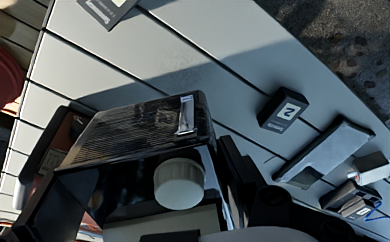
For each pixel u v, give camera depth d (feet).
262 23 0.785
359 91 3.943
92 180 0.340
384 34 3.267
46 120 1.016
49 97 0.938
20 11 1.479
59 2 0.706
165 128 0.360
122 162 0.322
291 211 0.273
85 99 0.953
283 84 0.952
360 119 1.104
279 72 0.914
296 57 0.874
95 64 0.854
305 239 0.173
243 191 0.290
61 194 0.346
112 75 0.887
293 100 0.922
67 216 0.350
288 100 0.919
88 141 0.385
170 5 0.734
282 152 1.239
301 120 1.096
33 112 0.983
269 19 0.777
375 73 3.710
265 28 0.797
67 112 0.938
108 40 0.799
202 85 0.936
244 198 0.295
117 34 0.787
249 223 0.244
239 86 0.948
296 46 0.845
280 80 0.938
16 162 1.192
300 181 1.356
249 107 1.024
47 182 0.332
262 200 0.278
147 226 0.384
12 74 1.639
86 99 0.953
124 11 0.673
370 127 1.145
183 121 0.353
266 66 0.893
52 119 0.878
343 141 1.143
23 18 1.508
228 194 0.371
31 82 0.890
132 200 0.370
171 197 0.316
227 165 0.333
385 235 2.141
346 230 0.239
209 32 0.796
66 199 0.357
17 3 1.449
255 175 0.335
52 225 0.306
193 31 0.791
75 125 0.856
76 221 0.375
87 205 0.372
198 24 0.777
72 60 0.838
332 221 0.246
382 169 1.232
